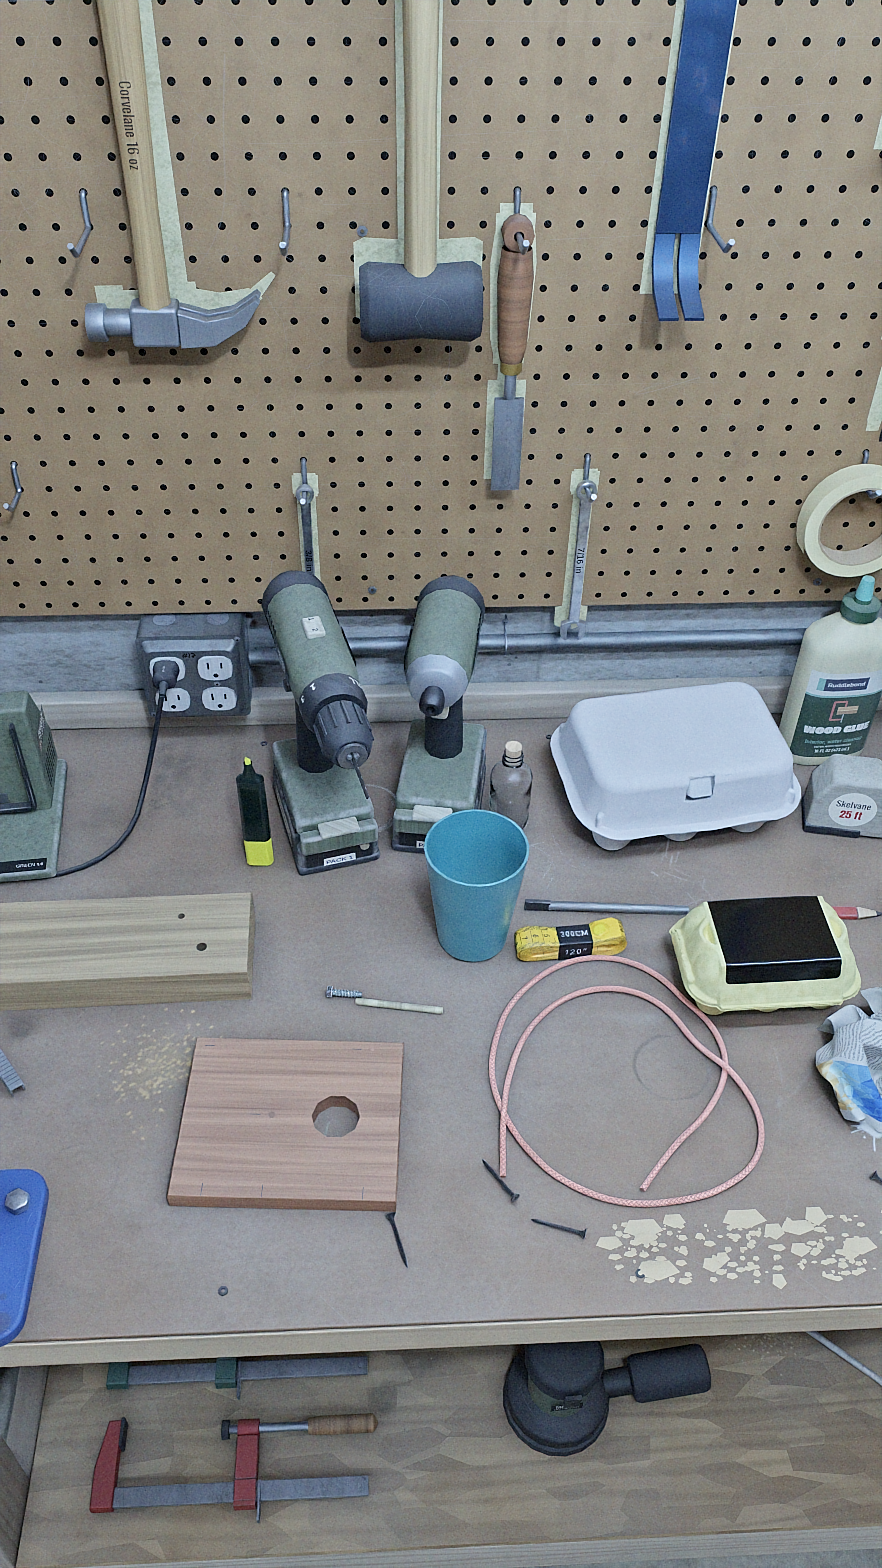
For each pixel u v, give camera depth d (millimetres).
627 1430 1449
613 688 1325
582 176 961
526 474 1137
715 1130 992
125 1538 1363
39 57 887
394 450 1114
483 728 1238
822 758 1289
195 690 1240
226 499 1140
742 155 956
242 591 1210
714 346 1061
